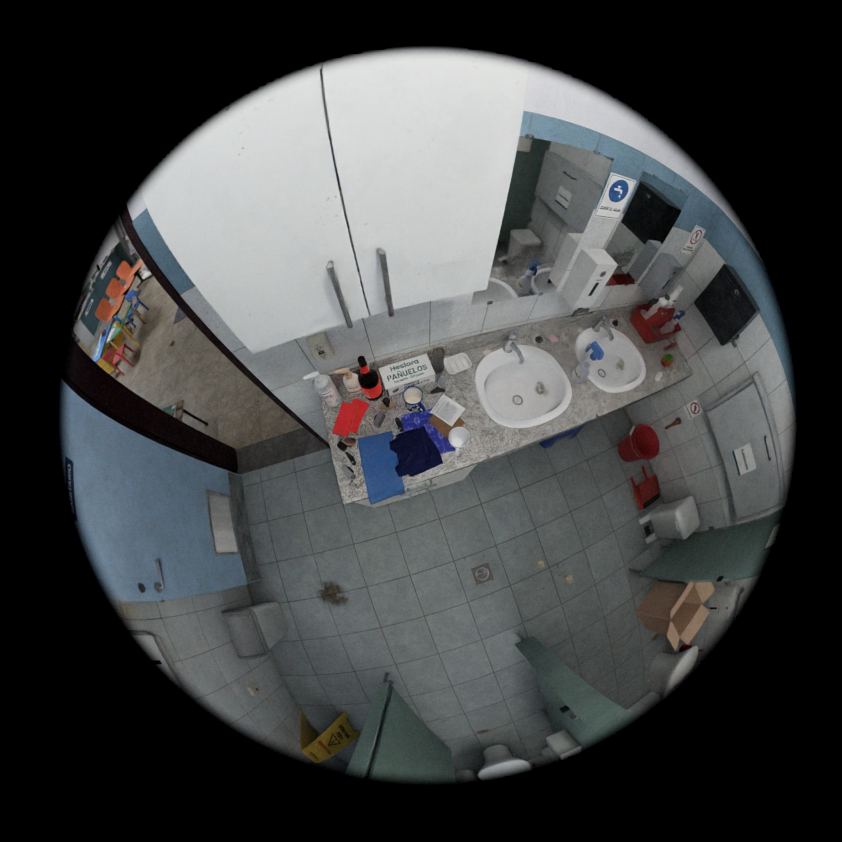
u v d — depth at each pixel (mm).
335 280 442
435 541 1744
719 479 1204
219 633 1038
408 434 1142
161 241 369
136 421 933
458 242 492
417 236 455
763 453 738
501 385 1392
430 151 303
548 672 906
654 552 1644
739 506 934
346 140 253
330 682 1322
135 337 2498
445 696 1306
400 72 157
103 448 628
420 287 581
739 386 908
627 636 1391
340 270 471
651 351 1358
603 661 1329
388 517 1800
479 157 326
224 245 323
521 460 1950
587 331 1366
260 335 537
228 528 1484
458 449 1060
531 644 1255
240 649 1005
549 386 1358
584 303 1046
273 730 731
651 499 1804
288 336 575
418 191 368
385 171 320
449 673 1386
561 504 1827
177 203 208
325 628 1494
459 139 290
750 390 816
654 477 1861
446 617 1550
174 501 1061
